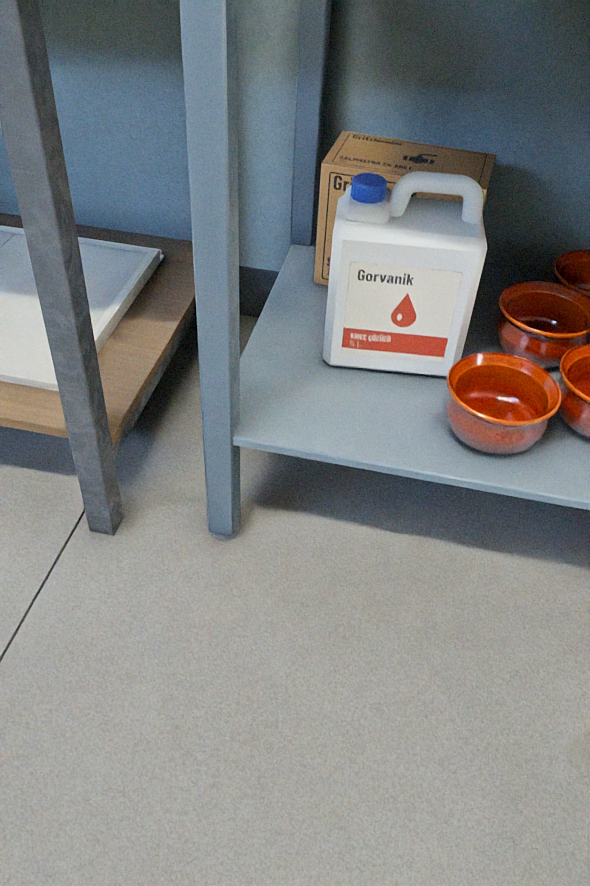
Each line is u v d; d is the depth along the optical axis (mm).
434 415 1014
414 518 1154
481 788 862
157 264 1342
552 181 1227
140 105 1289
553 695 950
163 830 815
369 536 1124
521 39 1103
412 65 1157
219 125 698
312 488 1190
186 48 659
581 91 1131
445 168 1109
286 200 1347
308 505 1164
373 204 942
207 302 832
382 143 1167
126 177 1384
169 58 1227
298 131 1201
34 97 686
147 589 1039
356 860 801
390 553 1103
